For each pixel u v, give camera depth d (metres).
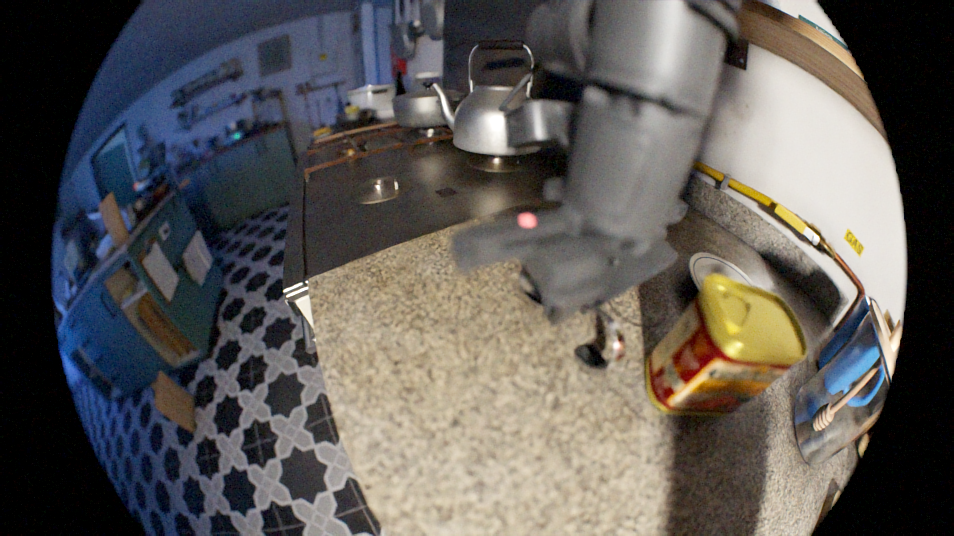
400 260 0.249
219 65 1.261
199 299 0.951
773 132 0.187
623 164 0.083
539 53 0.121
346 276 0.230
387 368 0.161
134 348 0.447
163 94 0.851
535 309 0.204
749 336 0.081
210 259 1.136
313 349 0.379
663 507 0.079
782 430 0.078
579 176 0.103
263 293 1.369
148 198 0.513
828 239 0.136
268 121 2.117
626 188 0.088
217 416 0.692
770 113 0.176
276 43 1.580
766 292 0.101
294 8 1.235
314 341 0.387
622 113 0.072
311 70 2.077
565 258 0.103
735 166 0.280
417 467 0.112
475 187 0.421
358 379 0.152
